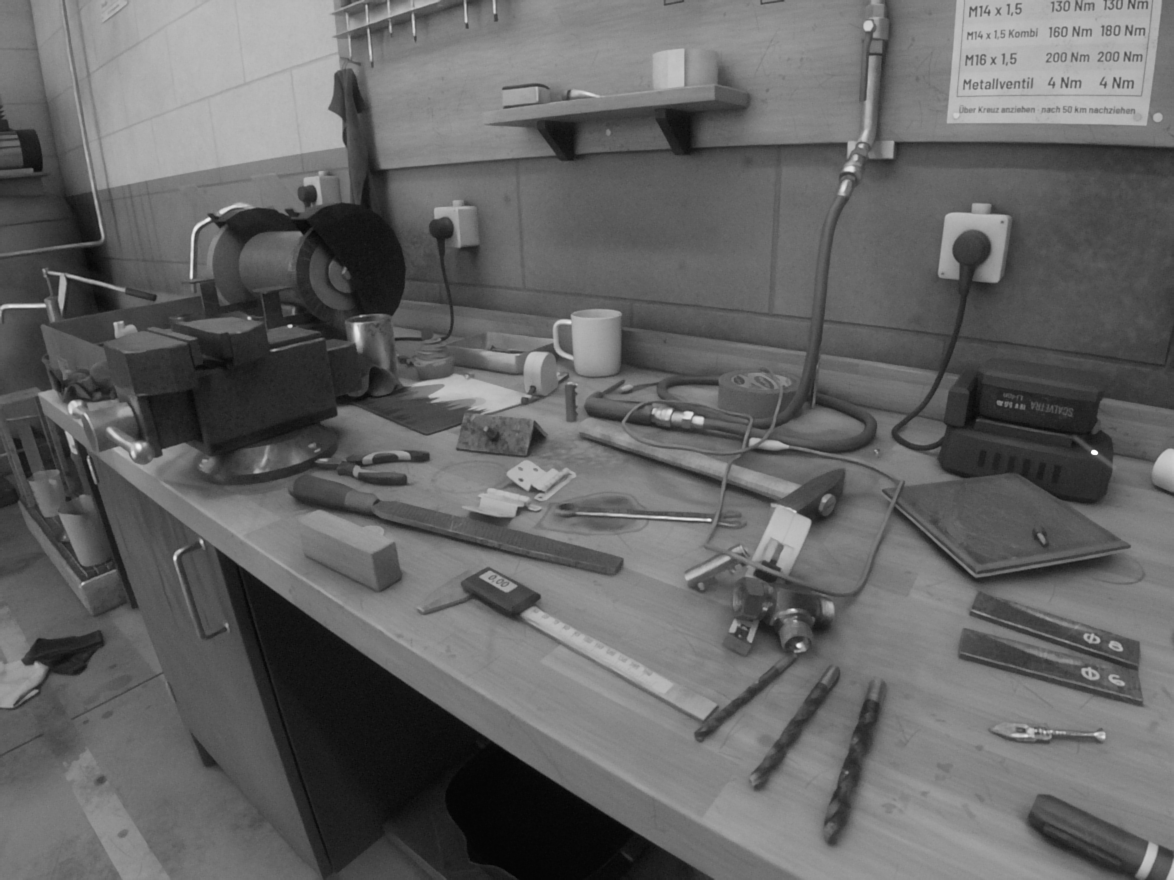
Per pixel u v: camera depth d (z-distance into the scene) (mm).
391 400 941
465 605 478
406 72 1237
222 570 783
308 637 900
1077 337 725
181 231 2149
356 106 1340
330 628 510
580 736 360
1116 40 597
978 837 286
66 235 2552
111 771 1362
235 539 588
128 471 777
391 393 973
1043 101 659
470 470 708
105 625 1873
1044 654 396
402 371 1100
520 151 1127
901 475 669
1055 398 597
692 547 548
